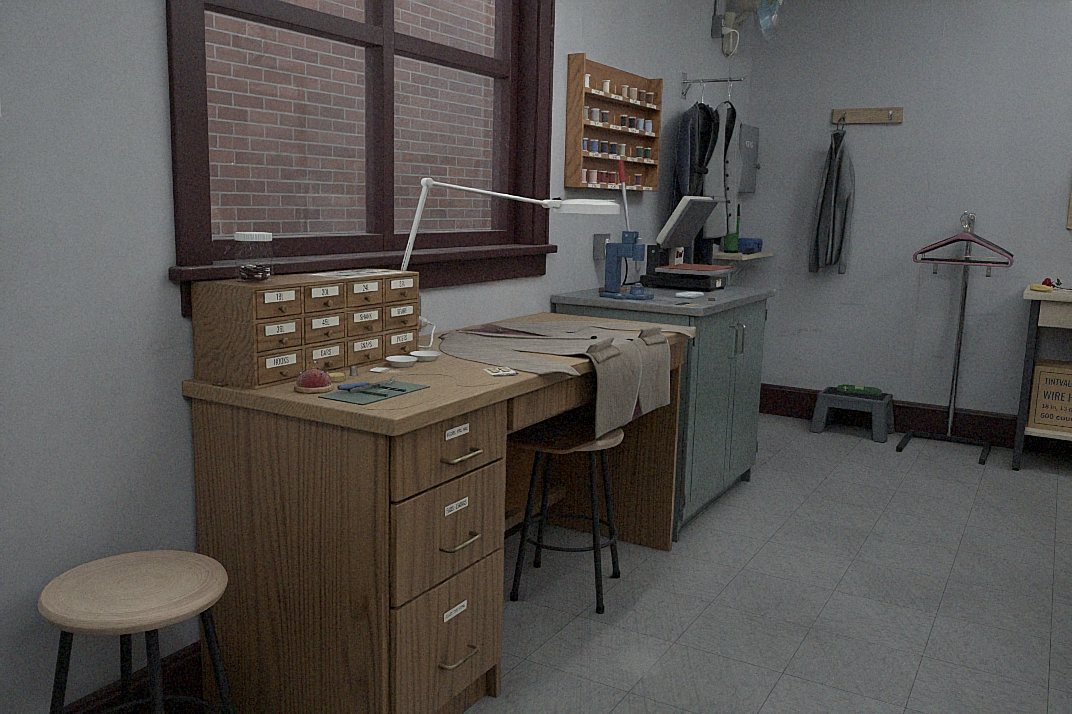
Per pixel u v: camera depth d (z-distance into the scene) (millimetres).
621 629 2602
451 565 1960
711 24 4533
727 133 4288
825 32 4911
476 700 2203
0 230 1620
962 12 4573
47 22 1653
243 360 1914
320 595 1873
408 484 1795
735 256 4678
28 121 1642
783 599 2829
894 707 2235
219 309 1931
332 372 2109
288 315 1977
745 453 3842
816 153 5017
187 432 2021
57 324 1731
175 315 1960
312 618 1894
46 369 1721
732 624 2652
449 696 2009
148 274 1892
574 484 3347
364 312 2180
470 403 1914
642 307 3211
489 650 2140
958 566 3130
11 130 1618
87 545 1836
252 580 1972
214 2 2046
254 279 1953
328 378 1925
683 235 3773
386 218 2640
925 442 4781
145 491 1942
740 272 5320
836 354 5106
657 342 2735
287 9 2233
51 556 1771
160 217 1902
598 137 3572
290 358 1984
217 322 1939
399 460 1761
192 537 2064
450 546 1949
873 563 3136
